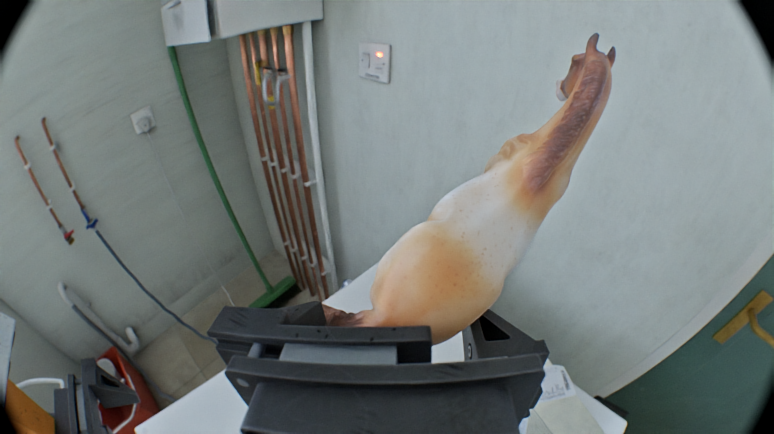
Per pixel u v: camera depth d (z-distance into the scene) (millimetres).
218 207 1267
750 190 200
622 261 440
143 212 952
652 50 242
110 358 866
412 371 82
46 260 601
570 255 518
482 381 77
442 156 607
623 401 566
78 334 785
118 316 975
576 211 467
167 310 1065
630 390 535
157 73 756
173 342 1202
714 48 165
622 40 268
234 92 1059
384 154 715
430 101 551
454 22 425
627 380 533
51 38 351
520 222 121
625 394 553
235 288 1486
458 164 592
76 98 533
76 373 726
